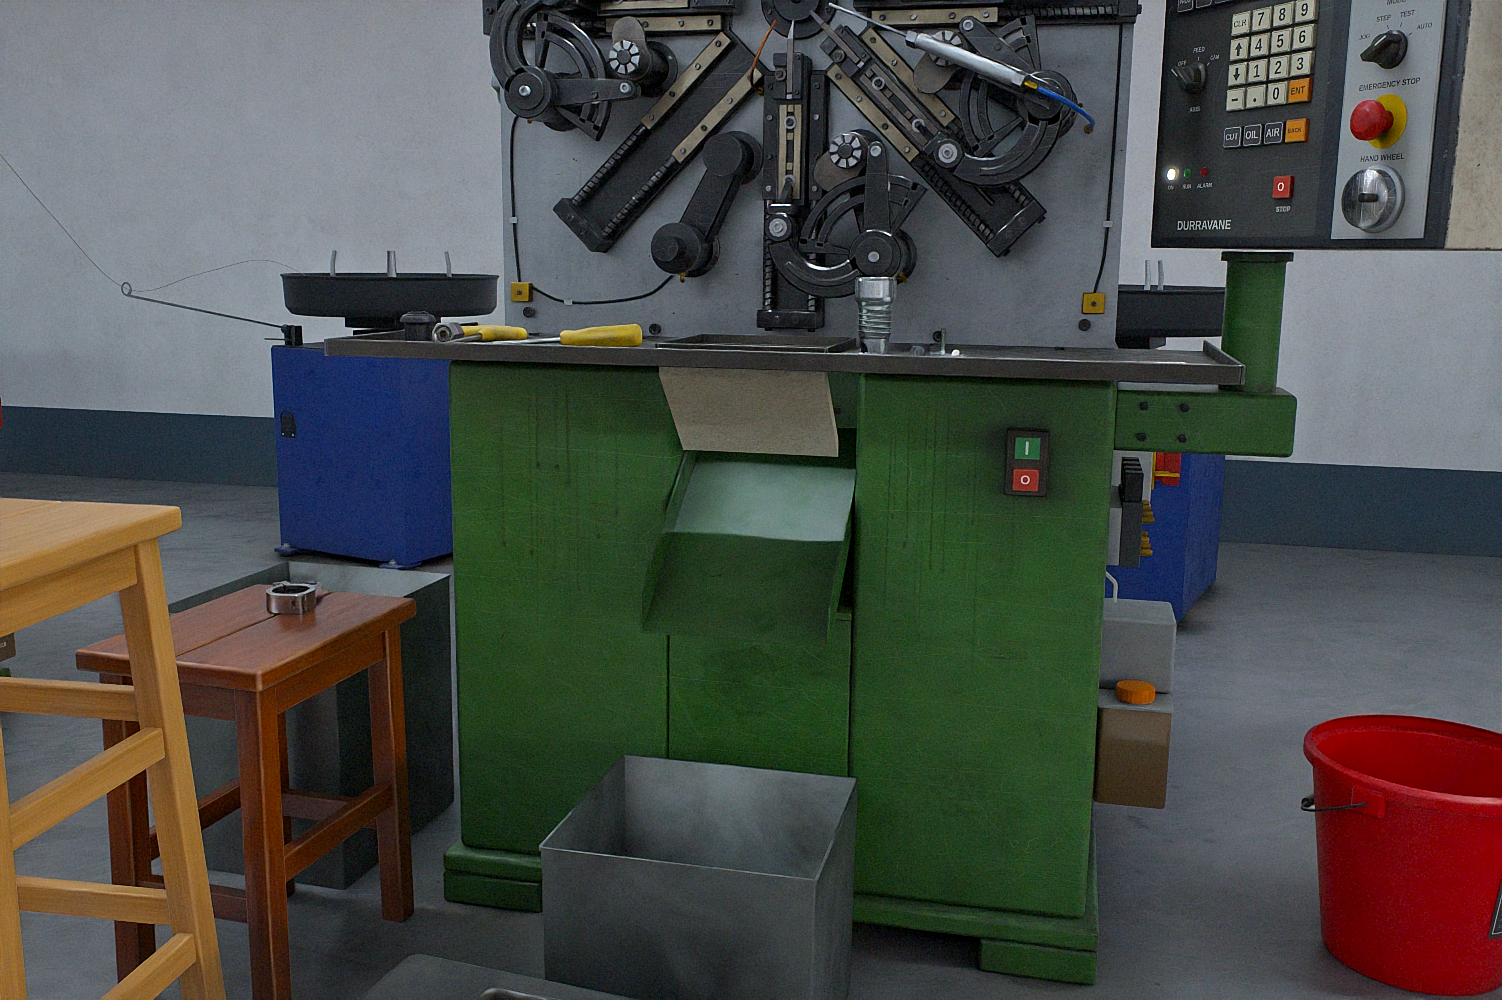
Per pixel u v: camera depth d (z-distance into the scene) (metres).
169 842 1.455
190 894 1.467
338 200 4.920
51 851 2.056
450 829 2.152
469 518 1.820
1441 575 3.963
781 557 1.697
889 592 1.701
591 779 1.845
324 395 3.887
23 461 5.438
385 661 1.777
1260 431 1.711
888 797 1.748
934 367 1.417
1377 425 4.228
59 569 1.234
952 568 1.677
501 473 1.797
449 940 1.806
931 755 1.725
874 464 1.677
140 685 1.416
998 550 1.659
